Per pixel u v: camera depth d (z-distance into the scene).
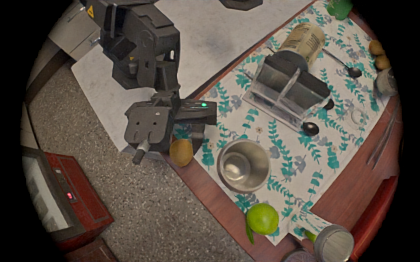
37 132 1.249
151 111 0.190
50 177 0.803
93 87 0.605
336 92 0.371
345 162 0.336
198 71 0.589
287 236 0.314
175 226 1.034
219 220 0.329
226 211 0.332
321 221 0.243
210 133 0.368
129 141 0.174
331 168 0.336
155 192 1.087
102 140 1.189
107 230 1.048
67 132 1.225
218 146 0.360
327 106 0.358
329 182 0.330
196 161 0.358
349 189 0.324
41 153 0.851
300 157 0.345
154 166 1.125
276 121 0.364
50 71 1.321
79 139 1.204
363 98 0.364
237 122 0.369
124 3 0.168
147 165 1.129
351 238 0.205
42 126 1.257
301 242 0.256
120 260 1.000
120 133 0.557
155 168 1.122
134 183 1.108
